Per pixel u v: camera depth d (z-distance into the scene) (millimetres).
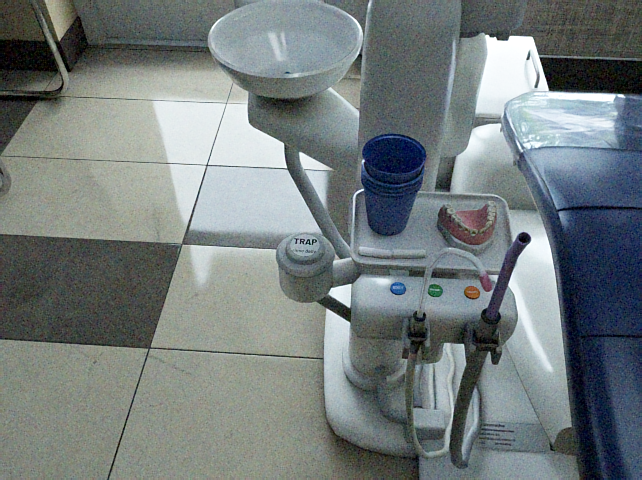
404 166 704
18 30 1970
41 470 1134
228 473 1128
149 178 1691
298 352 1305
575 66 1917
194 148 1780
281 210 1602
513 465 1073
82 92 1980
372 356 1106
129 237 1538
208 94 1968
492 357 635
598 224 744
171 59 2115
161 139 1810
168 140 1806
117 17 2145
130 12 2127
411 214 748
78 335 1338
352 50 890
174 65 2089
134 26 2166
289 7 1004
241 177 1692
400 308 650
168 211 1601
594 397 632
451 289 664
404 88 690
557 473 1063
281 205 1615
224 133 1827
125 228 1560
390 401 1166
